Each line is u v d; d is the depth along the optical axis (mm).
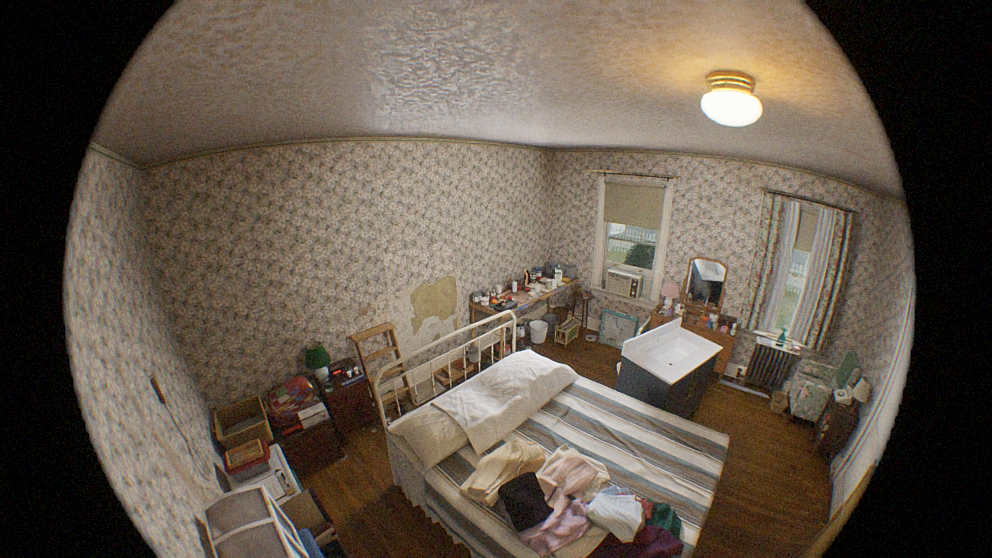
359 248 2752
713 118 835
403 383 3478
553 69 981
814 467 1733
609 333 4299
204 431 1551
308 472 2279
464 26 645
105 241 657
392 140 2696
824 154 1278
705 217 3266
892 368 989
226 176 1760
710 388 3240
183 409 1298
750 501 1730
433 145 3034
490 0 515
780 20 293
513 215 4208
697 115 1366
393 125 2093
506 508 1416
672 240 3648
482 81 1153
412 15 563
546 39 722
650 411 2180
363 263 2819
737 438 2431
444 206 3345
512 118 2023
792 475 1784
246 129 1378
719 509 1768
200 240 1725
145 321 1086
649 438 1918
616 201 4021
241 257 1996
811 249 2378
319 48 653
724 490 1924
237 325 2064
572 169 4382
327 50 679
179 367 1524
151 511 404
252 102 958
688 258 3553
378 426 2926
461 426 1946
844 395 1699
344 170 2452
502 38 726
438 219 3331
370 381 2905
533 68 982
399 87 1164
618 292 4247
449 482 1684
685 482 1519
